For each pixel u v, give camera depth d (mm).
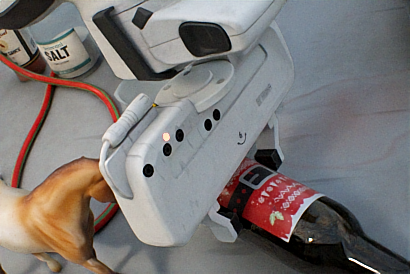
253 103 463
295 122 604
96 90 757
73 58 784
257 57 474
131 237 568
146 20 361
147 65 379
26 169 706
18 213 455
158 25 362
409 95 574
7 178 707
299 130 594
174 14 357
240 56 442
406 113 559
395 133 546
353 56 647
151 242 406
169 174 390
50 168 691
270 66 483
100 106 746
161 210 384
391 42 642
